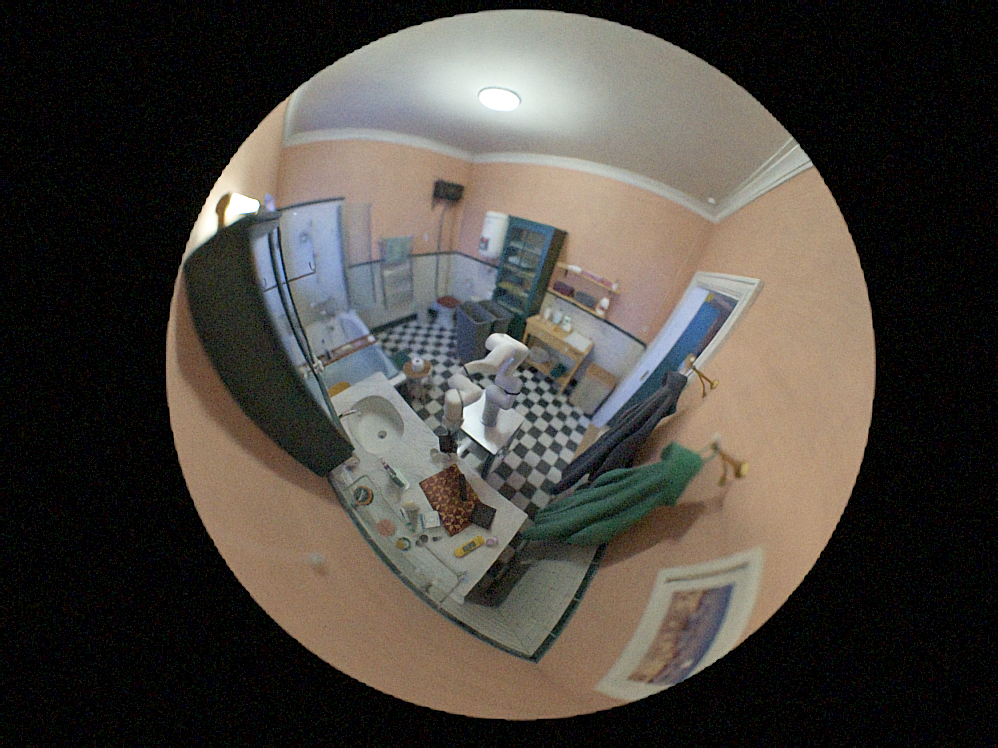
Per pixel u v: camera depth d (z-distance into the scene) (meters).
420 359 1.819
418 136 1.200
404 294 2.719
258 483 0.105
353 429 0.924
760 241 0.385
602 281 1.987
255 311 0.135
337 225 1.330
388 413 1.149
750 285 0.439
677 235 1.364
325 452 0.382
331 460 0.410
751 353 0.378
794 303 0.204
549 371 2.749
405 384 1.602
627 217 1.564
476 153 1.844
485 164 2.009
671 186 1.084
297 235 0.993
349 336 2.069
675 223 1.317
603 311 2.094
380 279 2.231
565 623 0.279
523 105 0.648
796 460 0.108
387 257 2.046
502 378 1.027
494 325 2.232
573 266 2.032
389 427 1.098
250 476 0.093
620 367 2.378
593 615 0.259
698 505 0.307
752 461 0.226
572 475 1.066
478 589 0.786
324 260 1.432
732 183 0.482
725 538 0.170
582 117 0.656
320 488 0.334
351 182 1.133
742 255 0.550
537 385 2.783
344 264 1.633
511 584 0.775
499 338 0.859
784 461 0.138
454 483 0.847
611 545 0.493
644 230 1.535
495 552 0.647
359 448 0.799
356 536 0.322
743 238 0.547
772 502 0.118
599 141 0.910
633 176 1.260
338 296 1.825
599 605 0.283
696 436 0.491
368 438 0.989
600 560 0.462
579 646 0.168
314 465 0.353
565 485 1.123
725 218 0.837
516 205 2.143
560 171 1.644
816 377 0.111
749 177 0.309
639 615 0.171
